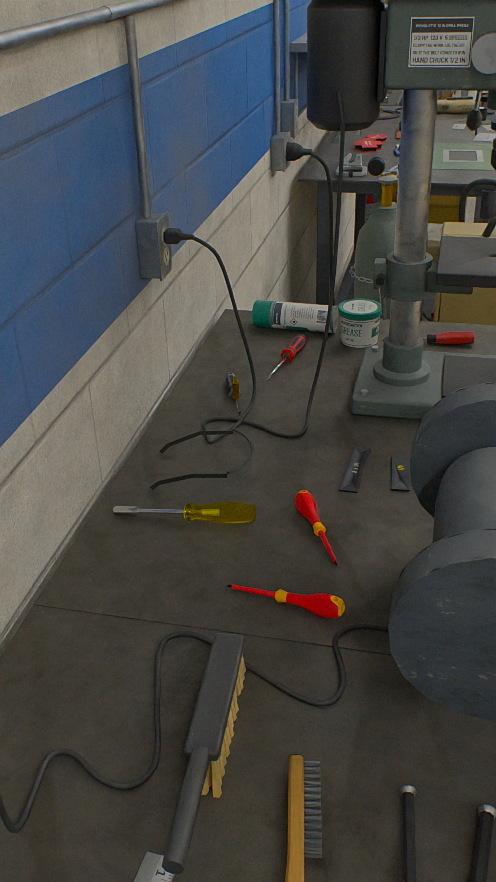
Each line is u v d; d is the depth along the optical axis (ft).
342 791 3.245
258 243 8.682
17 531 4.106
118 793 3.266
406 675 3.298
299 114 9.973
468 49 4.640
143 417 5.734
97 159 4.623
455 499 3.596
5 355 3.838
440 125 12.241
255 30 7.762
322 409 5.781
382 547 4.496
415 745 3.416
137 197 5.257
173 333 6.208
